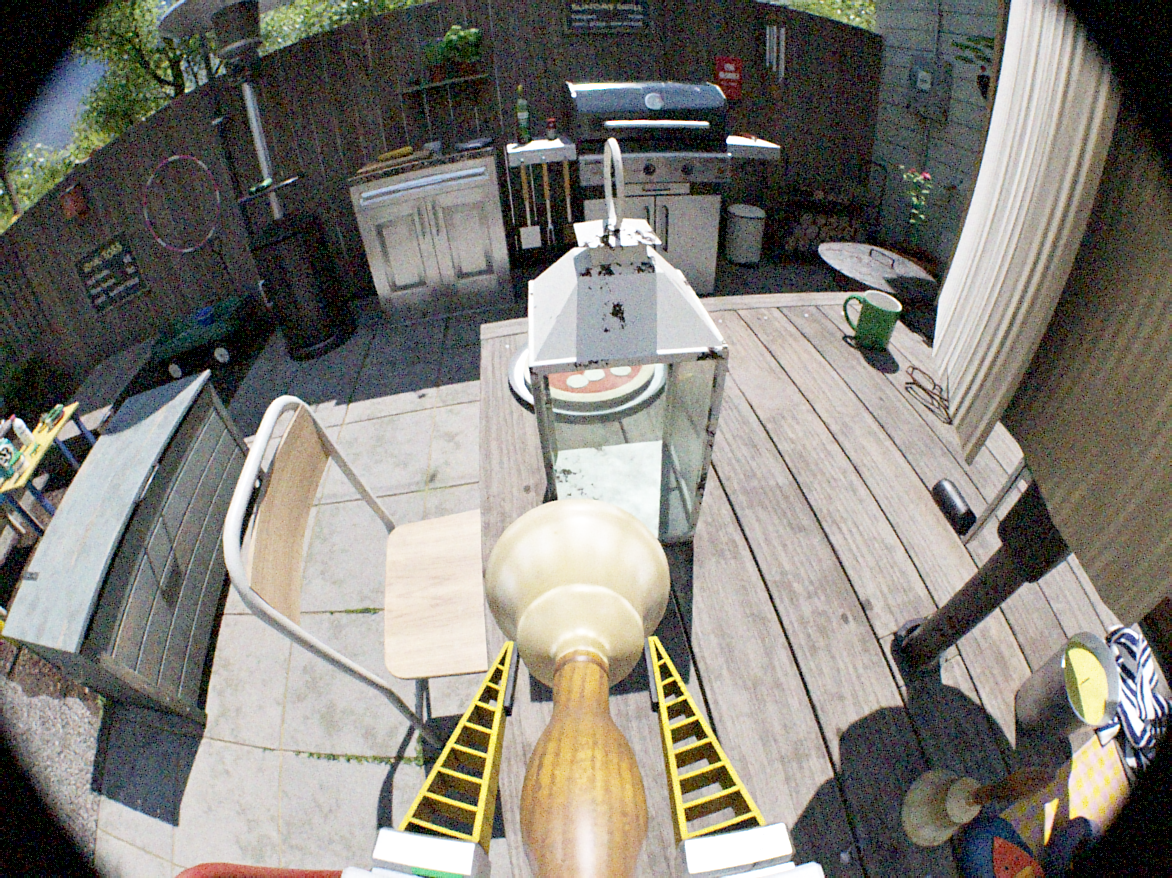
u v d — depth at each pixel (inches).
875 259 74.88
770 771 12.44
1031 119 3.39
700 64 81.68
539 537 7.30
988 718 11.57
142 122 57.53
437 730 38.47
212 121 66.45
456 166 73.29
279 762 33.91
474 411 73.04
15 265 59.83
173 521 40.24
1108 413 3.45
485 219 82.01
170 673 32.62
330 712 38.93
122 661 26.04
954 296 6.93
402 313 94.66
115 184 64.48
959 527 12.33
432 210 76.82
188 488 44.26
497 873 27.91
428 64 74.00
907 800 10.13
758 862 2.80
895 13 63.49
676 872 3.14
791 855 2.79
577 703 4.02
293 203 88.46
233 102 65.45
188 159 70.25
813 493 21.25
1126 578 3.16
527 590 6.41
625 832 2.34
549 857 2.14
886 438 23.57
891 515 19.74
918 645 14.04
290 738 36.05
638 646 5.86
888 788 10.87
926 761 11.27
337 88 72.33
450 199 77.55
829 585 17.58
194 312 95.19
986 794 7.31
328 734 37.05
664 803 12.12
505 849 29.76
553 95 84.53
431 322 96.09
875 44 74.44
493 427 26.05
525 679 15.85
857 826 10.14
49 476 68.92
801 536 19.55
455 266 87.64
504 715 5.27
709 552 19.44
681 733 4.83
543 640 5.66
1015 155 4.09
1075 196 2.84
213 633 44.31
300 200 88.51
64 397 97.86
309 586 50.53
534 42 74.71
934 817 8.70
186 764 30.68
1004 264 4.79
